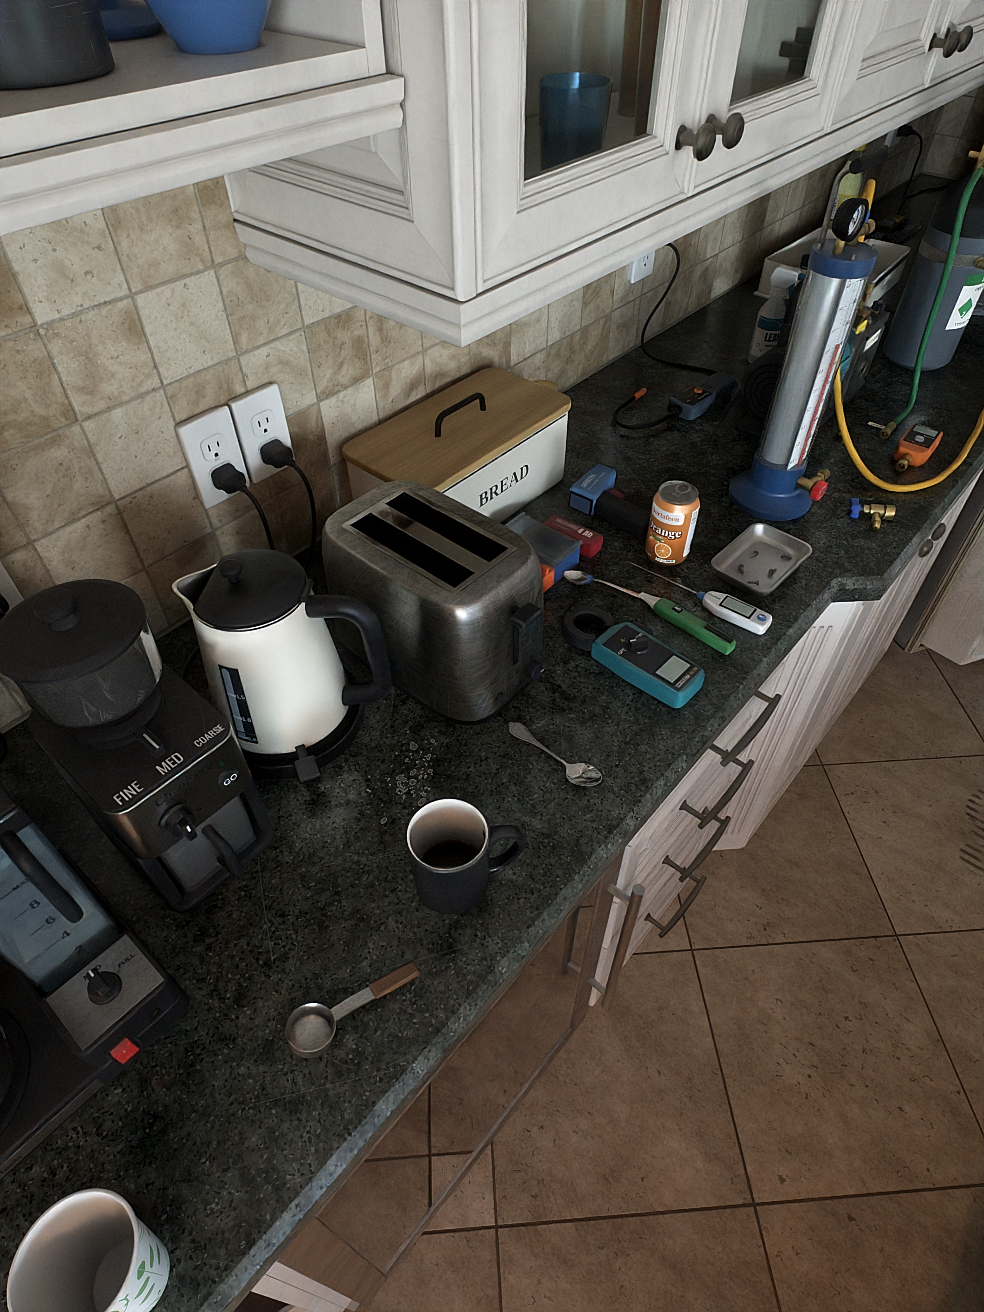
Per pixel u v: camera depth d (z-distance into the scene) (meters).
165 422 0.895
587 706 0.953
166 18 0.546
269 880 0.795
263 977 0.727
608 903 1.091
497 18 0.578
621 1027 1.556
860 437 1.377
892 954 1.656
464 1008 0.709
